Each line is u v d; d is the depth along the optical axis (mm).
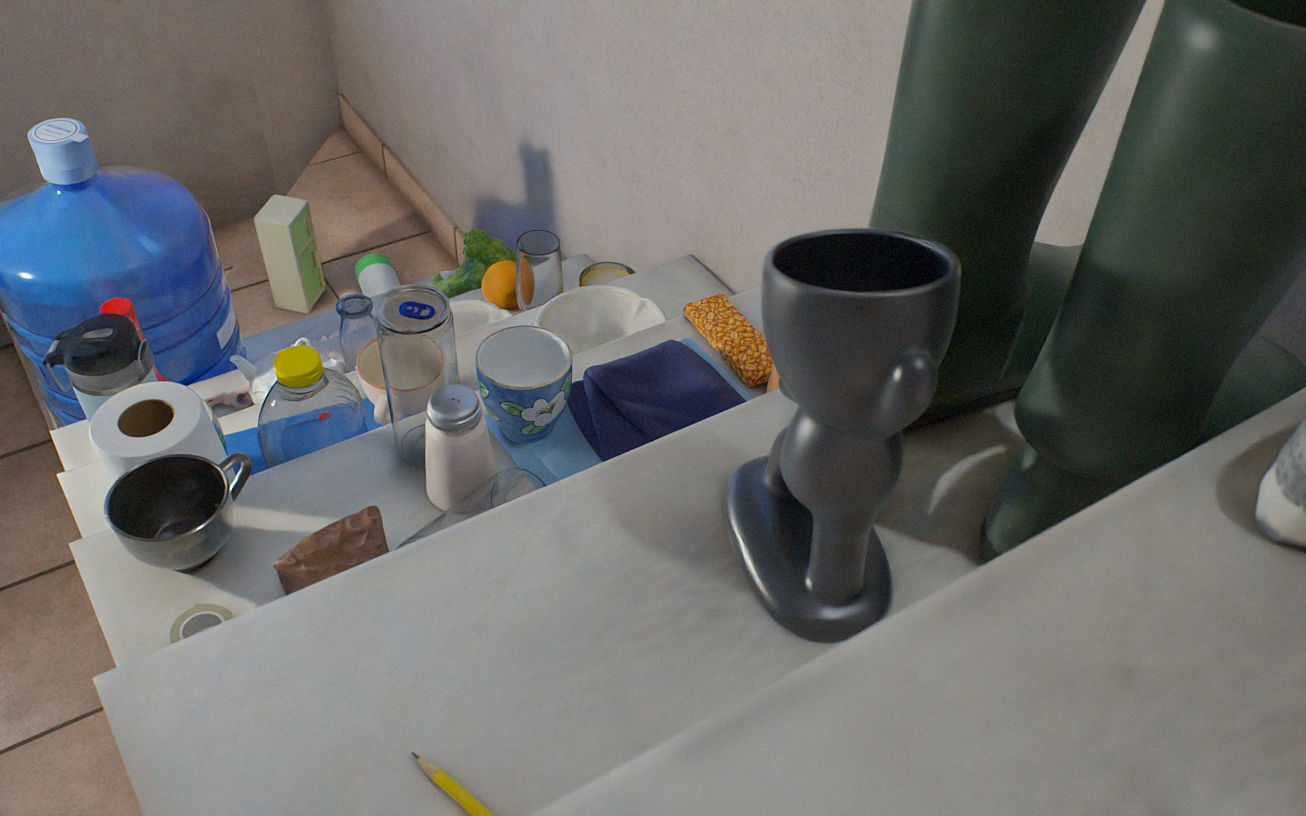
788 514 682
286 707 596
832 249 587
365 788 568
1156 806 396
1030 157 592
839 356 524
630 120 1478
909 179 616
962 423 773
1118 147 517
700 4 1250
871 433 563
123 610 836
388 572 660
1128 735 414
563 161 1694
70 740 1862
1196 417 598
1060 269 734
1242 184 466
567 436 982
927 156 598
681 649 635
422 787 570
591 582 663
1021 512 647
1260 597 462
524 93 1718
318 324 1850
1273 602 461
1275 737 417
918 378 516
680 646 636
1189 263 499
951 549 696
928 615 447
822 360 529
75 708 1902
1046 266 724
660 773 393
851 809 388
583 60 1523
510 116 1794
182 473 873
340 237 2292
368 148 2469
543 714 602
